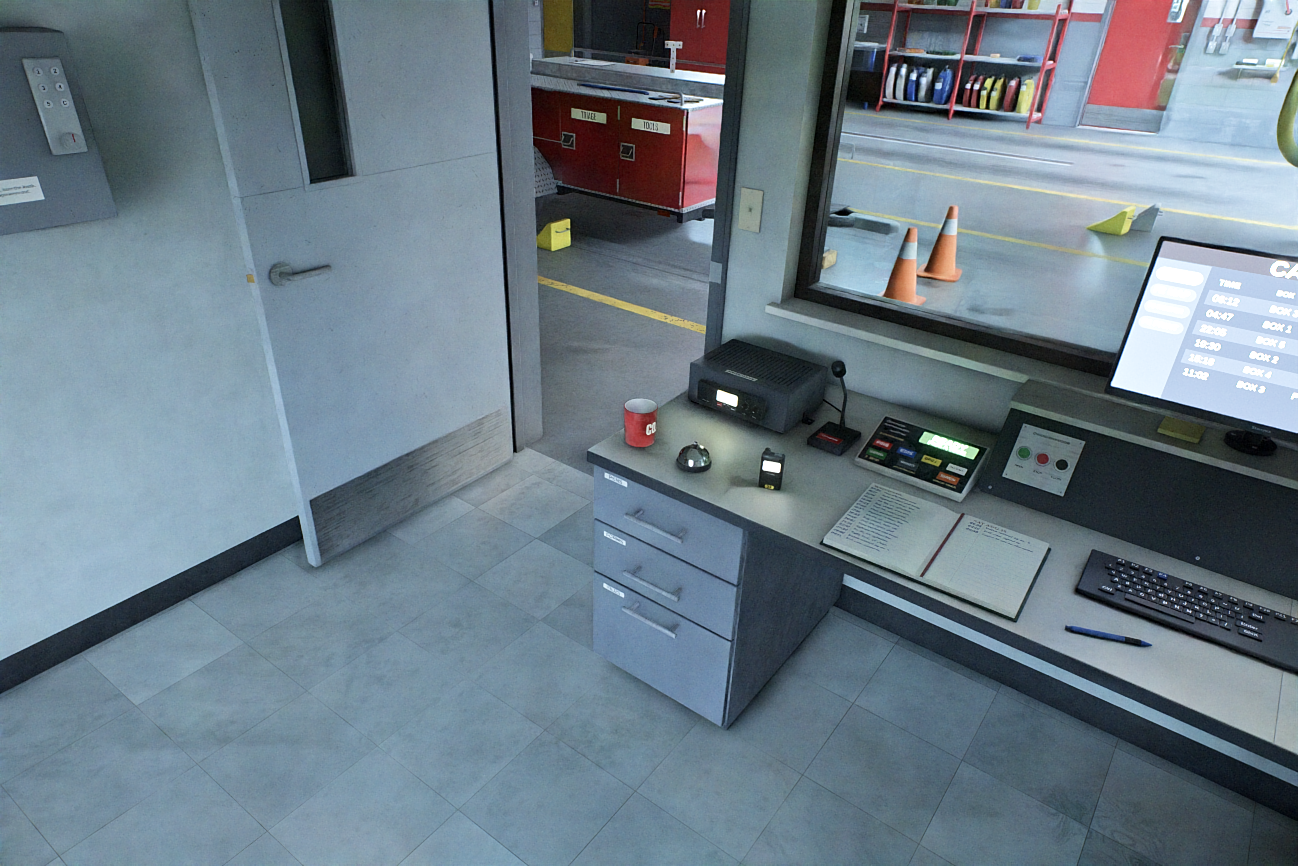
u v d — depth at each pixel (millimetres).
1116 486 1829
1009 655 2418
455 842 1973
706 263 5817
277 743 2201
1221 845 2048
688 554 2008
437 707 2318
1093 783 2182
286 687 2365
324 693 2350
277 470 2784
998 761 2228
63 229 2083
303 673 2412
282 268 2351
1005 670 2445
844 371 1981
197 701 2315
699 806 2075
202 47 2042
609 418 3805
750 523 1819
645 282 5432
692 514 1949
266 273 2328
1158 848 2032
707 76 6560
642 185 5529
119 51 2060
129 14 2053
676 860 1951
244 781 2101
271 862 1921
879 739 2274
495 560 2884
